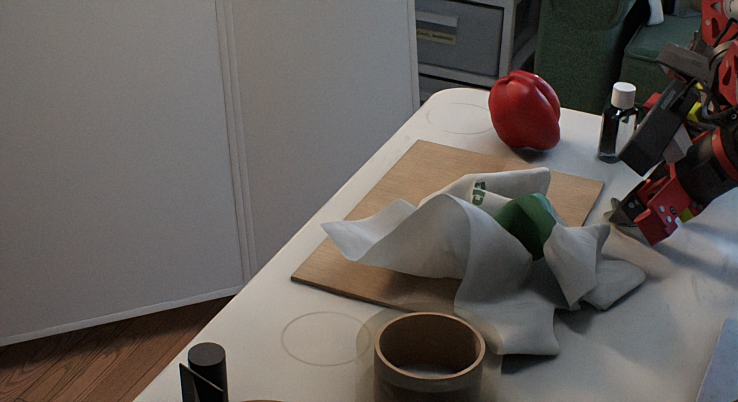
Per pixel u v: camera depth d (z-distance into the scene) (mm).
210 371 776
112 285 1987
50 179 1885
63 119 1866
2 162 1840
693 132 1113
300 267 972
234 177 2031
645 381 849
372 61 2085
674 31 2392
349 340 889
